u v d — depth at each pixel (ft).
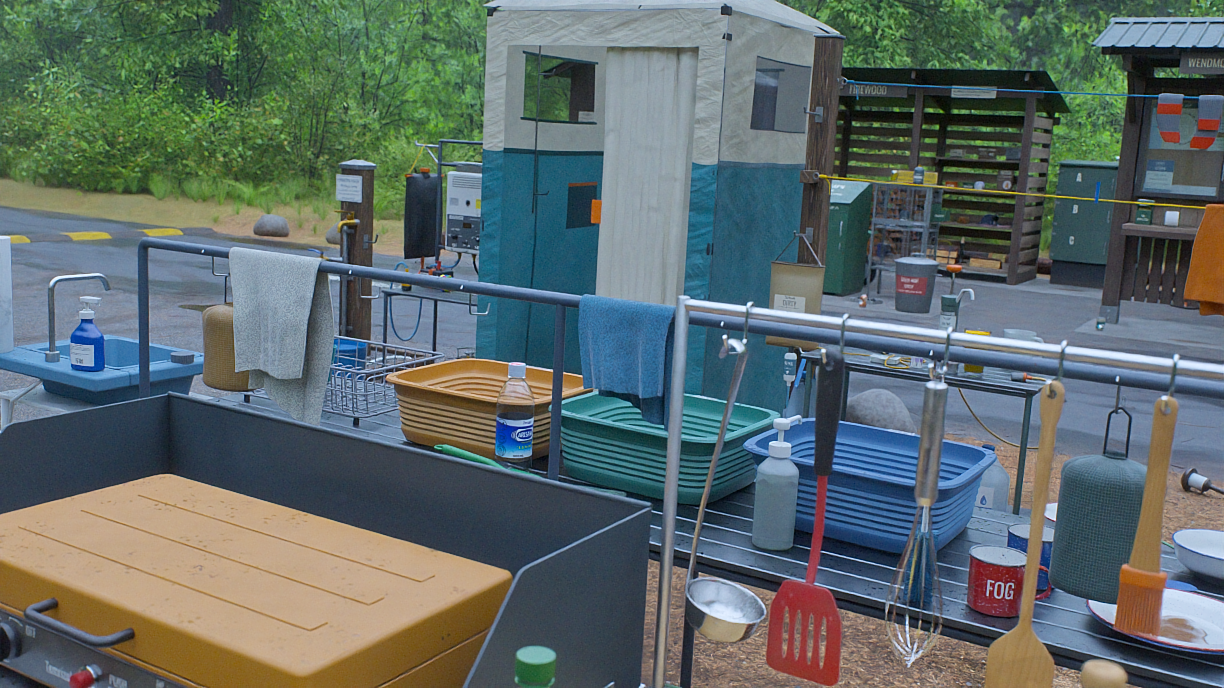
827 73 15.414
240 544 4.393
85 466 5.300
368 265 23.371
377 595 3.971
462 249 20.042
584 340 6.337
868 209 39.268
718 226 15.832
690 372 16.100
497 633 3.548
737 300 16.769
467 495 4.745
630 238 16.456
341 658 3.527
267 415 5.295
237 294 7.655
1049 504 6.840
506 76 17.683
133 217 53.293
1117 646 5.339
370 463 5.003
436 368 8.583
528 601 3.672
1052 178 55.515
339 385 9.498
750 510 7.035
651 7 19.368
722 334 16.408
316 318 7.513
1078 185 44.707
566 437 7.419
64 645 3.970
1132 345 31.370
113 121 60.298
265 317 7.553
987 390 12.911
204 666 3.615
